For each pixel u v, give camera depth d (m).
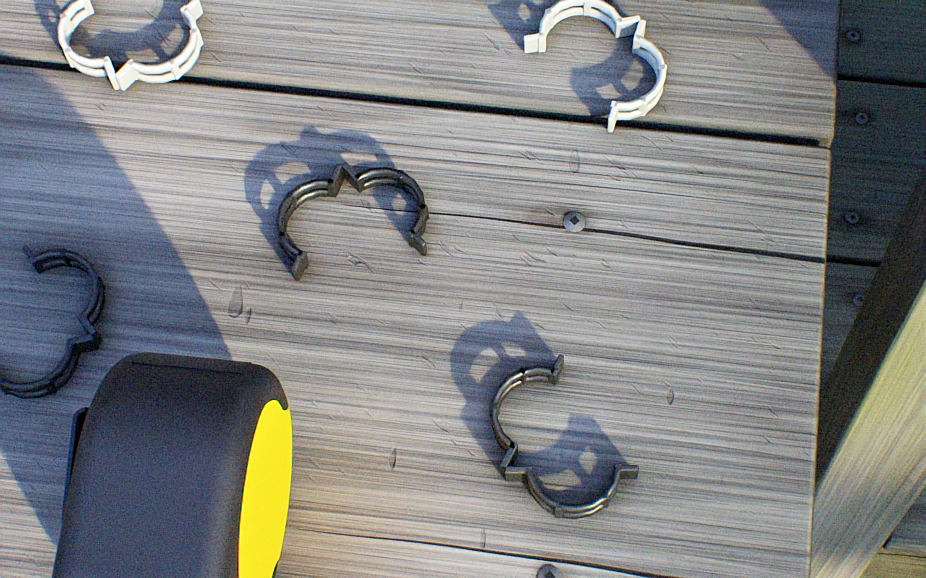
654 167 0.493
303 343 0.474
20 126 0.508
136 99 0.511
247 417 0.392
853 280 0.834
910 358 0.576
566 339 0.471
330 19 0.520
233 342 0.475
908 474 0.685
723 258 0.480
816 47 0.508
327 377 0.470
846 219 0.848
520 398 0.464
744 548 0.444
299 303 0.480
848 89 0.880
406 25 0.517
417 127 0.502
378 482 0.456
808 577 0.440
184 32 0.520
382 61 0.512
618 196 0.490
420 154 0.498
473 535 0.449
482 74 0.509
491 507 0.452
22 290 0.485
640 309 0.474
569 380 0.466
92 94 0.512
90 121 0.508
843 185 0.857
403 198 0.492
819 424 0.724
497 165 0.496
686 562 0.443
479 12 0.518
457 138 0.500
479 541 0.448
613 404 0.463
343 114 0.505
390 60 0.512
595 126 0.500
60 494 0.458
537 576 0.443
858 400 0.624
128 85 0.511
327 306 0.479
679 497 0.451
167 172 0.499
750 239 0.482
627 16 0.515
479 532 0.449
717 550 0.444
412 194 0.490
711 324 0.471
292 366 0.471
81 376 0.473
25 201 0.497
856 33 0.894
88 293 0.484
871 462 0.678
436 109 0.505
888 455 0.667
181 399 0.394
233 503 0.382
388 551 0.448
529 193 0.491
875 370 0.594
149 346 0.476
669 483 0.452
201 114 0.507
